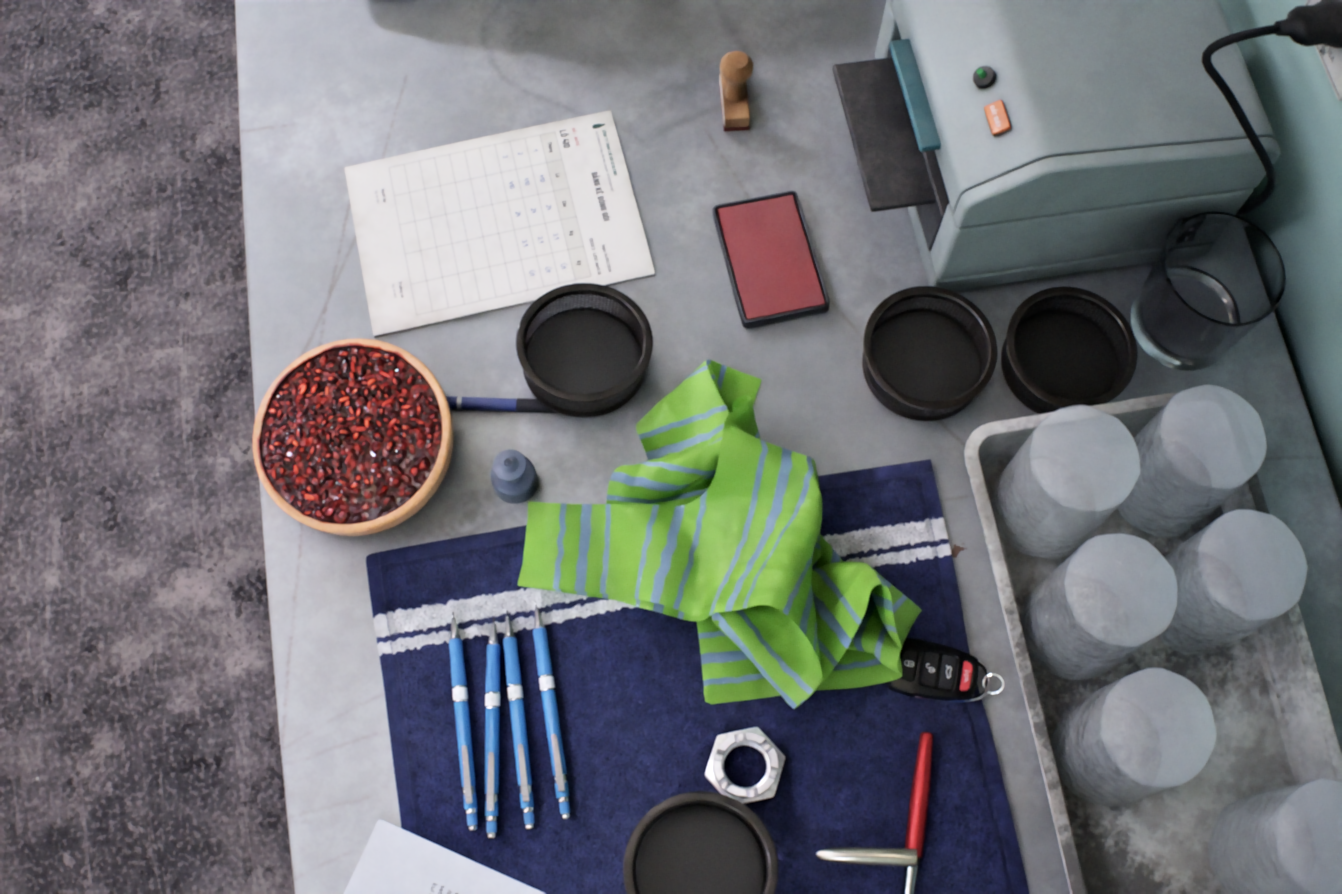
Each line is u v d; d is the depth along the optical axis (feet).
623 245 3.269
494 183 3.329
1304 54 2.945
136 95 6.541
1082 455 3.080
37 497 5.812
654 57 3.471
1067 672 2.906
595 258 3.257
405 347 3.187
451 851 2.776
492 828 2.769
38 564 5.706
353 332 3.201
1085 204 2.886
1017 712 2.890
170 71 6.589
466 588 2.971
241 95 3.438
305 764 2.851
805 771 2.834
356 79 3.451
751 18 3.515
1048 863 2.779
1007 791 2.832
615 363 3.141
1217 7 2.912
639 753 2.848
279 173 3.354
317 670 2.921
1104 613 2.951
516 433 3.112
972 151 2.826
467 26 3.508
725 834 2.772
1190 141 2.775
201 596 5.661
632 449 3.098
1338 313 3.006
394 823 2.809
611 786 2.824
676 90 3.436
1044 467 3.070
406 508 2.888
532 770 2.835
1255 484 2.931
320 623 2.958
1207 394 3.005
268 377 3.161
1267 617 2.907
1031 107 2.777
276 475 2.918
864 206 3.318
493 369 3.167
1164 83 2.822
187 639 5.596
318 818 2.812
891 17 3.118
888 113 3.102
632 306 3.105
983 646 2.940
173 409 5.956
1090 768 2.834
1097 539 3.010
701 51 3.478
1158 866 2.761
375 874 2.764
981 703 2.883
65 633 5.602
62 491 5.822
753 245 3.239
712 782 2.797
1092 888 2.747
